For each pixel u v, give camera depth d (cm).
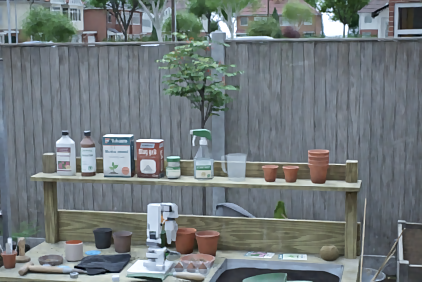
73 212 375.1
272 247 354.6
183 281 313.1
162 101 616.3
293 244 352.1
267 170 339.1
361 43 574.5
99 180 353.6
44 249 363.2
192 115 612.4
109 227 371.9
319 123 589.9
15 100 645.7
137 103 621.0
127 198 634.9
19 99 644.4
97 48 622.0
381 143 581.0
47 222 373.8
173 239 348.9
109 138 353.9
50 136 642.7
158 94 615.8
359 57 575.7
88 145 357.2
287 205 604.8
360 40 572.9
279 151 599.9
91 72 626.6
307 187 331.9
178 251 352.8
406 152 578.3
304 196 600.9
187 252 351.9
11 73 642.5
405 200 583.6
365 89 578.3
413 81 569.5
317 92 587.0
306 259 340.5
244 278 319.5
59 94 635.3
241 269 333.8
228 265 344.5
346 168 336.9
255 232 355.5
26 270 324.4
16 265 338.0
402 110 574.2
